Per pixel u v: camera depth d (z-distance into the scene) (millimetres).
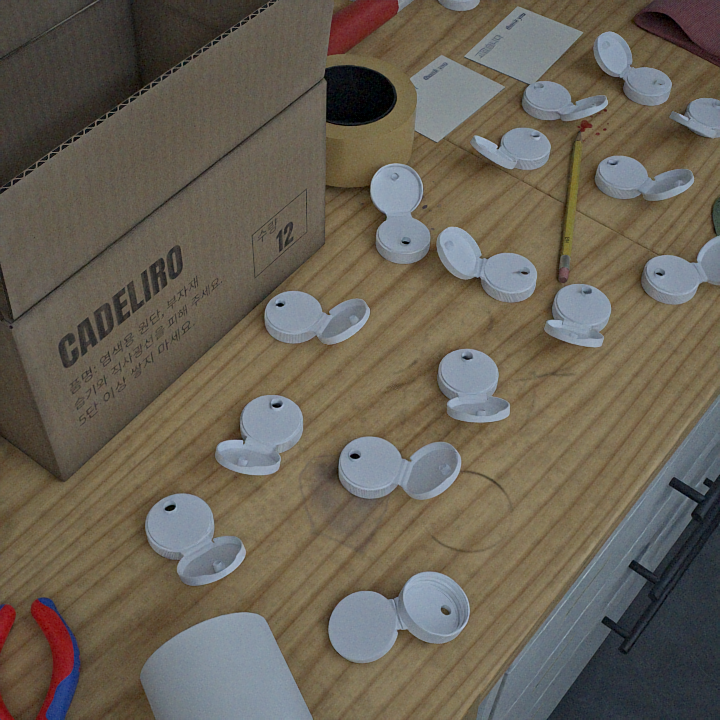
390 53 959
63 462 653
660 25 994
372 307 767
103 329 618
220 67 572
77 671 579
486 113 909
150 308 648
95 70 763
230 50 571
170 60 771
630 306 775
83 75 755
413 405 713
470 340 750
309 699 585
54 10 703
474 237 814
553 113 900
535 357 742
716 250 788
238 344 741
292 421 687
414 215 828
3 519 649
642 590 1601
